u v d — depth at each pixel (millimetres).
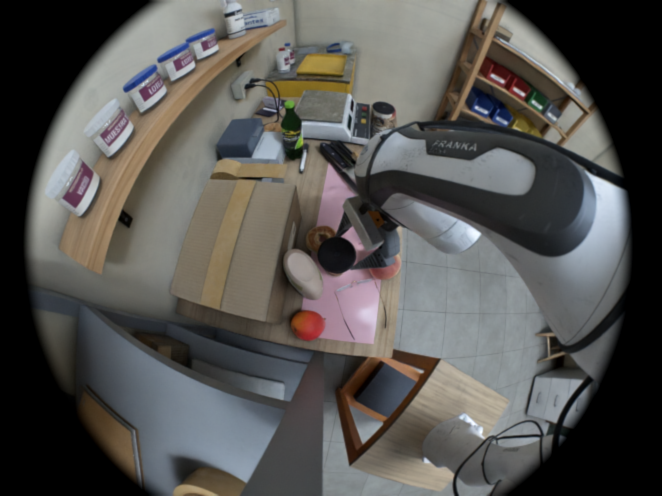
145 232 395
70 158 99
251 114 817
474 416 398
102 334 177
